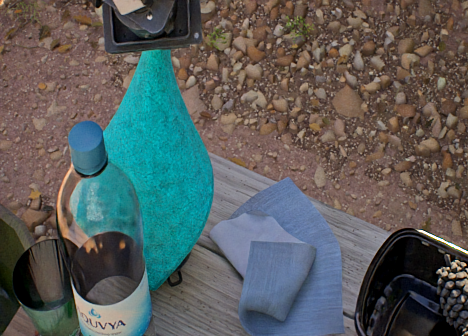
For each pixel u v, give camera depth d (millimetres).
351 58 2567
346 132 2394
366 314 1105
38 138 2395
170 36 962
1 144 2377
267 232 1217
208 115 2414
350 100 2448
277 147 2360
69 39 2615
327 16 2670
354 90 2494
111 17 945
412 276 1171
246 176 1281
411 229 1135
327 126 2407
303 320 1140
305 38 2601
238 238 1200
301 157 2337
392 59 2556
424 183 2285
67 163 2343
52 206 2270
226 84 2517
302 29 2642
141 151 1042
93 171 861
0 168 2338
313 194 2265
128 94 1052
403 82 2503
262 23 2631
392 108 2450
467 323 1087
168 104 1038
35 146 2372
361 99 2462
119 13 864
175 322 1146
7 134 2406
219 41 2603
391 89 2491
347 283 1174
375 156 2332
